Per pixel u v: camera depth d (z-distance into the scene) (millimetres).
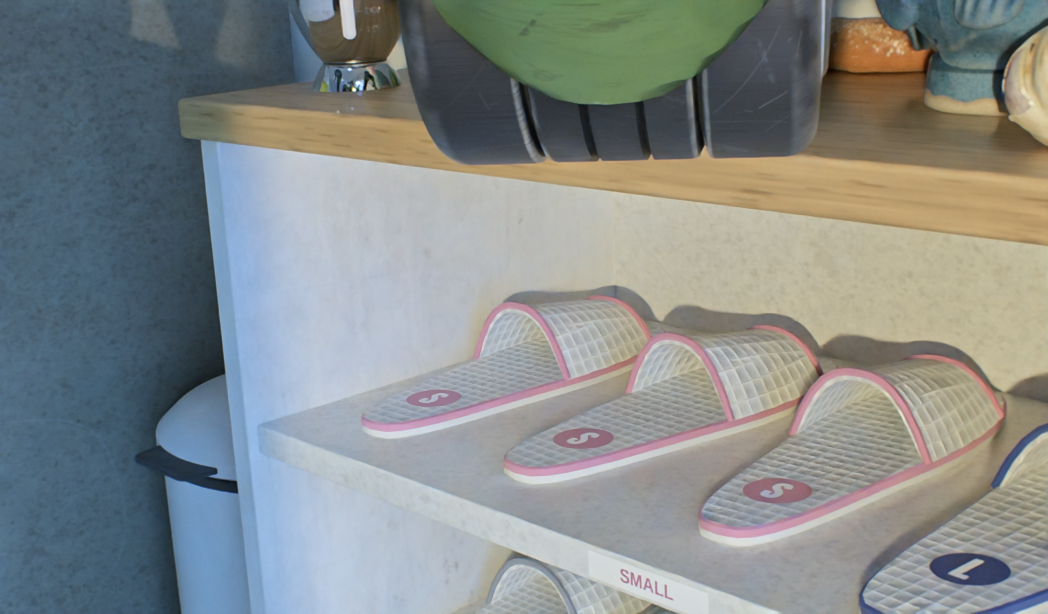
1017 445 682
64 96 1160
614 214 1050
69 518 1218
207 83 1245
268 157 848
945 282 868
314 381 895
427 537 977
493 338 942
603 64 314
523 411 868
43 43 1142
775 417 828
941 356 807
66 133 1166
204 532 1077
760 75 333
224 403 1108
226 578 1075
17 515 1187
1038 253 822
